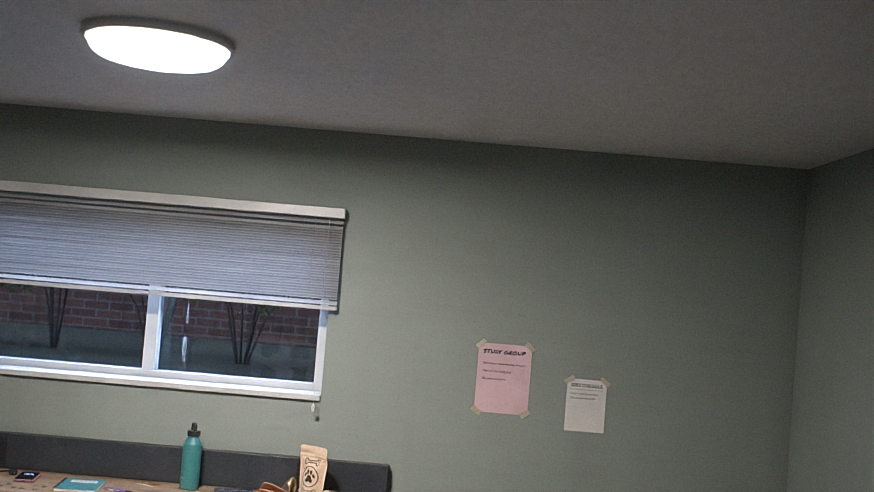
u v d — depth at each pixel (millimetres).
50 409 4269
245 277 4249
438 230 4284
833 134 3439
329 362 4267
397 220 4287
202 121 4310
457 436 4251
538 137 4033
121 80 3545
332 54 2860
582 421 4248
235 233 4253
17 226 4260
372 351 4267
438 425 4253
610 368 4256
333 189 4294
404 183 4293
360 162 4298
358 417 4257
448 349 4265
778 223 4274
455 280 4276
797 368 4218
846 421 3672
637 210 4281
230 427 4260
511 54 2683
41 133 4313
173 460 4212
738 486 4233
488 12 2300
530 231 4281
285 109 3868
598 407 4249
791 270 4266
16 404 4271
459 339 4266
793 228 4272
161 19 2621
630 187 4285
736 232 4274
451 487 4243
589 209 4282
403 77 3094
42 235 4267
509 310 4269
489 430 4251
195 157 4304
